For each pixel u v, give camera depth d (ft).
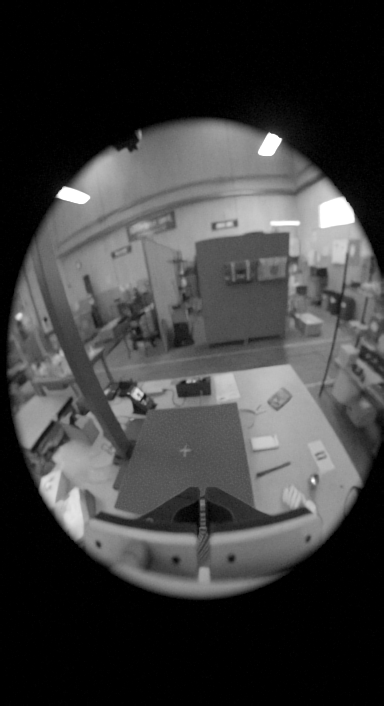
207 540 0.371
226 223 18.025
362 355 4.573
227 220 17.853
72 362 1.282
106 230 18.110
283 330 9.879
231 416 2.212
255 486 1.560
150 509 1.368
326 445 1.677
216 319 9.850
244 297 9.148
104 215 17.486
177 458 1.822
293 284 13.401
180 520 0.231
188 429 2.156
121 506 1.392
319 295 15.452
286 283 8.575
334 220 10.767
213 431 2.062
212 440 1.953
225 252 8.128
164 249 12.692
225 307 9.485
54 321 1.103
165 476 1.653
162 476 1.656
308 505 1.121
